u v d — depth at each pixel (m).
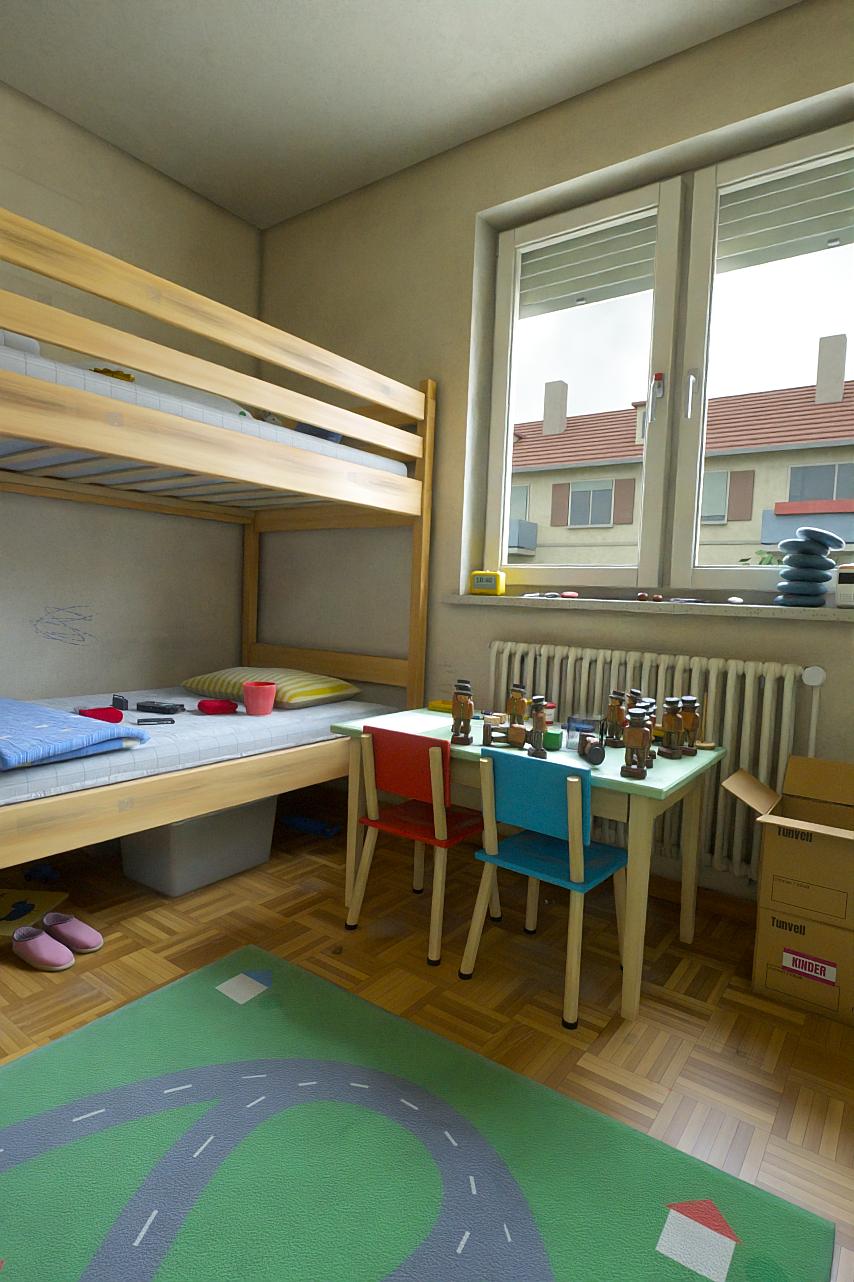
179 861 1.976
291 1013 1.354
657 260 2.022
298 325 2.810
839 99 1.705
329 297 2.702
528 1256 0.867
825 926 1.415
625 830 2.007
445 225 2.366
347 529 2.682
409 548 2.503
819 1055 1.297
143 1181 0.954
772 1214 0.935
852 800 1.577
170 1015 1.328
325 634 2.771
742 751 1.756
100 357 1.448
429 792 1.612
